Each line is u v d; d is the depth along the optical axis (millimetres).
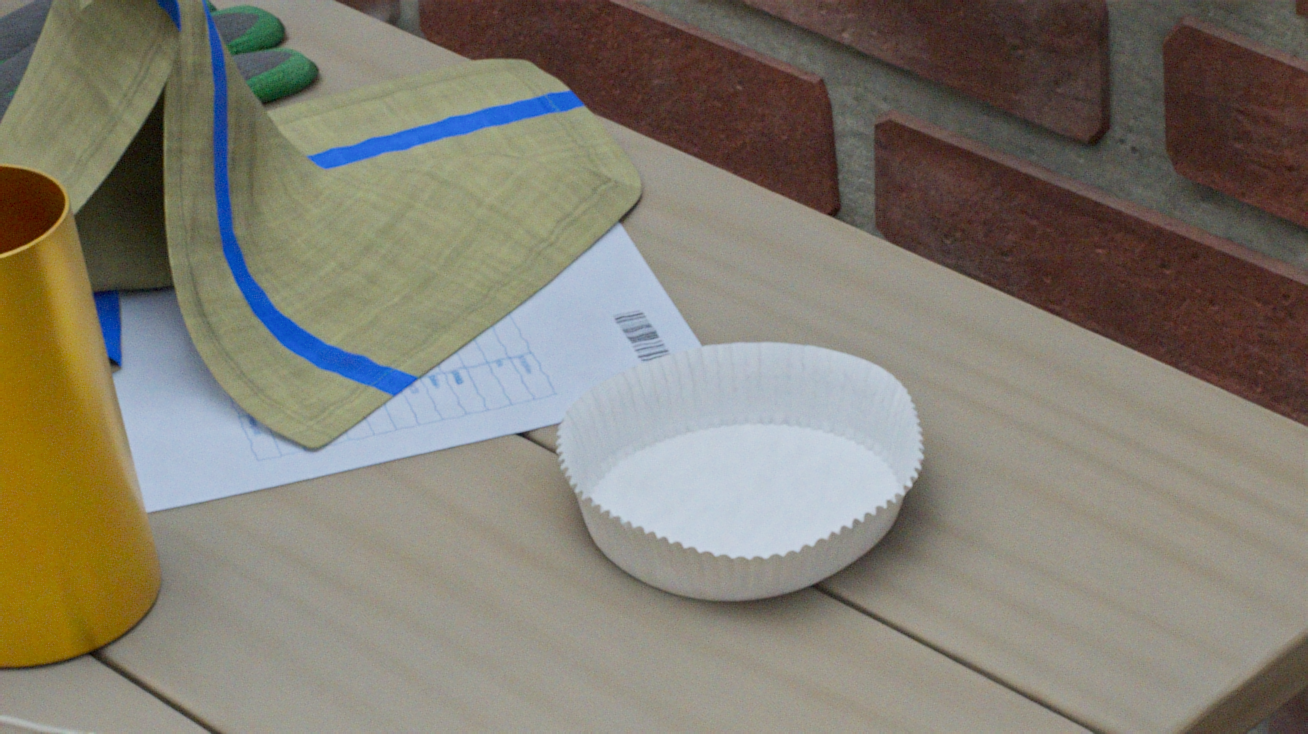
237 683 1004
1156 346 1244
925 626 1012
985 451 1081
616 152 1235
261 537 1061
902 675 994
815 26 1300
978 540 1044
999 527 1049
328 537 1060
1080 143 1236
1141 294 1238
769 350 1093
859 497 1064
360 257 1177
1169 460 1073
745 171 1360
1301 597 1015
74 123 1117
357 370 1129
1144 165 1219
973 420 1095
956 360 1122
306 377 1126
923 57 1268
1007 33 1234
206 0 1329
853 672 997
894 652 1003
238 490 1081
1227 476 1065
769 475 1075
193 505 1076
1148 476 1067
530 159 1198
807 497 1065
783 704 986
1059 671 993
